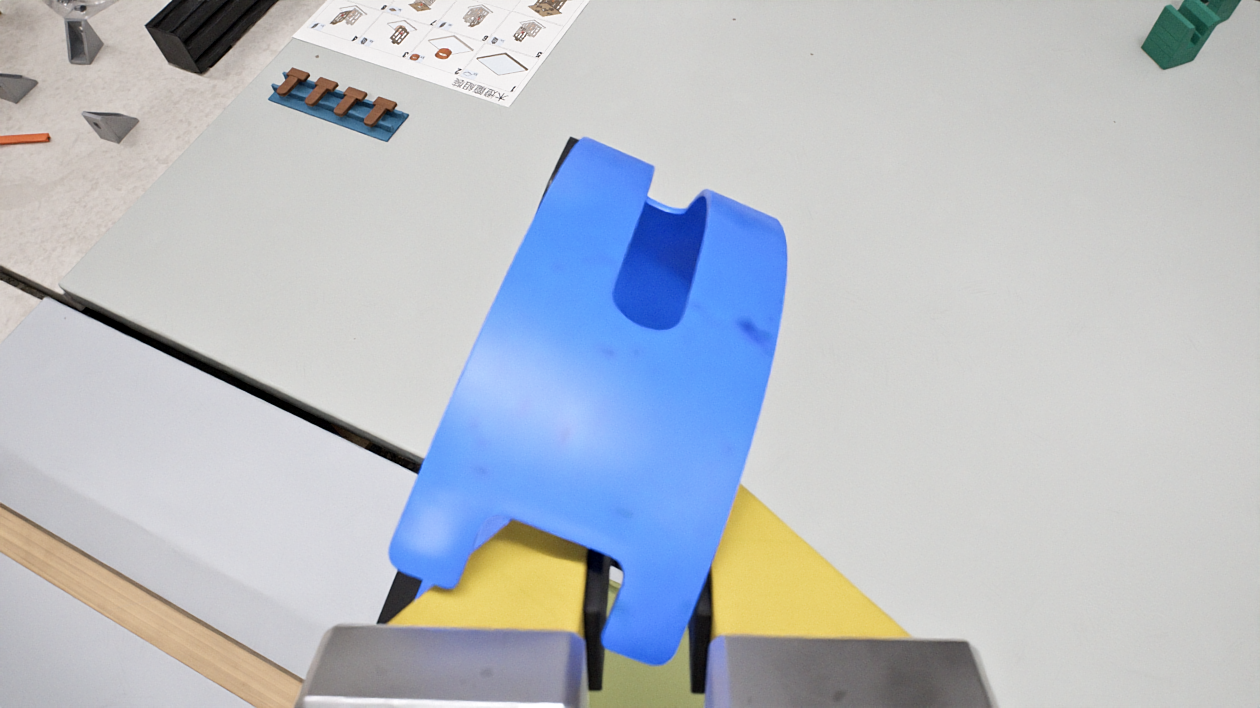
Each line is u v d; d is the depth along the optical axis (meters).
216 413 0.541
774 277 0.116
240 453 0.526
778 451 0.510
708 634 0.100
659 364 0.102
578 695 0.084
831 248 0.583
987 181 0.606
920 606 0.460
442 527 0.094
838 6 0.708
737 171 0.622
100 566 0.453
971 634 0.452
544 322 0.100
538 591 0.098
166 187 0.641
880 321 0.552
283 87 0.672
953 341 0.542
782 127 0.642
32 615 0.481
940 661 0.086
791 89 0.661
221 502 0.510
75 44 0.748
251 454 0.525
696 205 0.159
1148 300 0.550
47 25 0.778
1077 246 0.574
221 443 0.530
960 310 0.553
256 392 0.754
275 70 0.701
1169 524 0.476
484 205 0.617
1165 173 0.603
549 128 0.653
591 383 0.099
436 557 0.094
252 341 0.567
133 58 0.748
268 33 0.756
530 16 0.719
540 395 0.097
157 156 0.686
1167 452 0.498
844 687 0.083
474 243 0.600
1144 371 0.525
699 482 0.098
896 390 0.527
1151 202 0.590
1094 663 0.441
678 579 0.097
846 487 0.497
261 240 0.611
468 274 0.587
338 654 0.086
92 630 0.475
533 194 0.620
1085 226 0.583
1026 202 0.595
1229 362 0.525
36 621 0.479
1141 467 0.494
